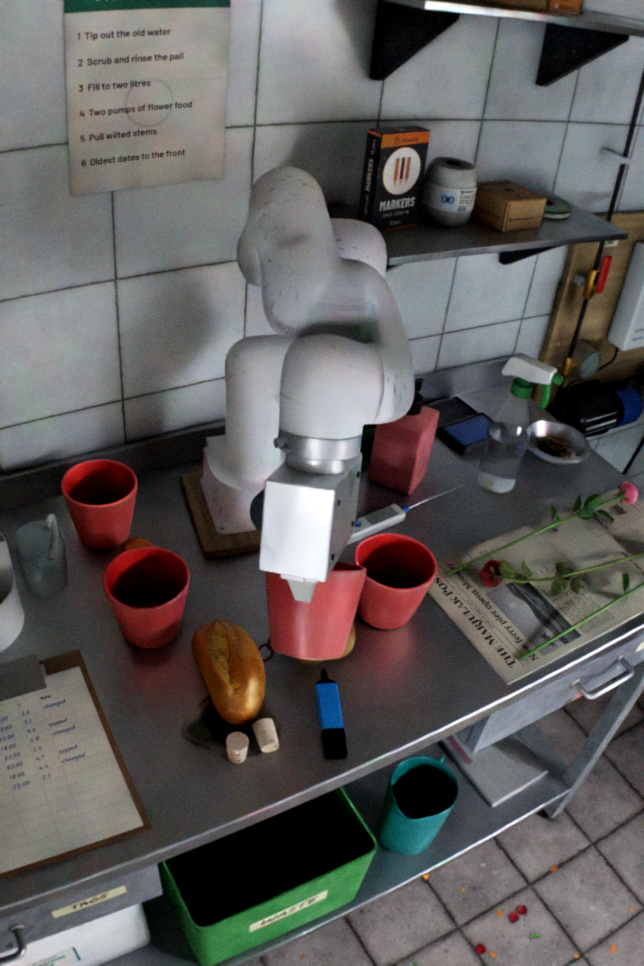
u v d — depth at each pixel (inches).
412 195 41.49
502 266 54.42
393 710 37.06
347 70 39.57
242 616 41.01
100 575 42.40
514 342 60.13
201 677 37.73
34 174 35.27
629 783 71.04
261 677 35.87
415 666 39.26
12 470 45.05
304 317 28.22
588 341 63.57
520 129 47.50
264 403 41.05
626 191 55.80
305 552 27.49
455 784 55.76
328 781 33.84
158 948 50.91
